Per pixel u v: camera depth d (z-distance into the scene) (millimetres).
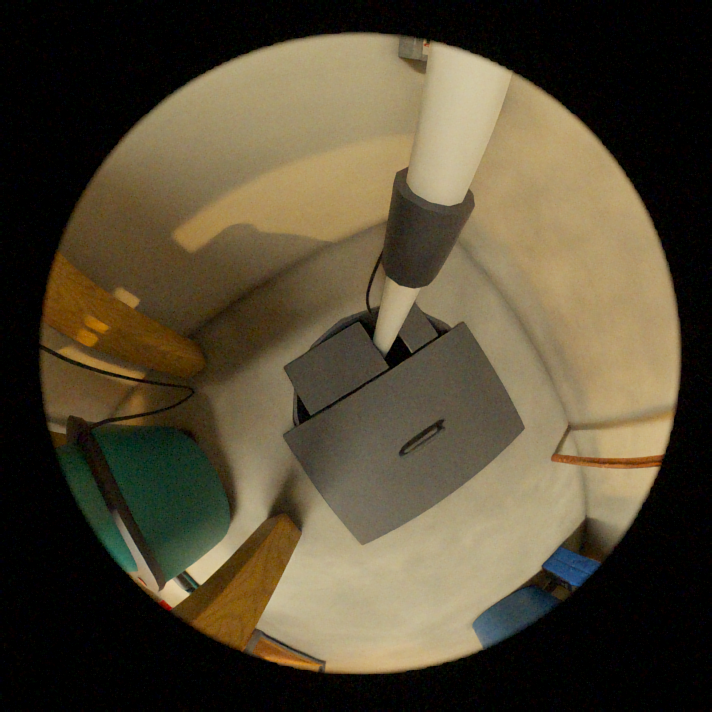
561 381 497
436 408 513
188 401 518
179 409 512
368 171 421
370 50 86
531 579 358
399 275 242
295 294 582
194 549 234
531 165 252
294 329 562
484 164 357
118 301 239
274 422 514
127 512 124
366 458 489
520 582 364
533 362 551
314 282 590
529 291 484
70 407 234
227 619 77
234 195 309
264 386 532
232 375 536
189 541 228
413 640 301
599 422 369
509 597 326
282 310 573
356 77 163
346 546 446
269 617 341
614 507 230
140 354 312
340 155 346
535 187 286
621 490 221
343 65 125
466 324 570
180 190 222
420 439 498
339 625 351
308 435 498
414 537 452
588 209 196
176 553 176
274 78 115
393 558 437
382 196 525
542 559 386
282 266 579
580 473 466
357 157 369
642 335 176
